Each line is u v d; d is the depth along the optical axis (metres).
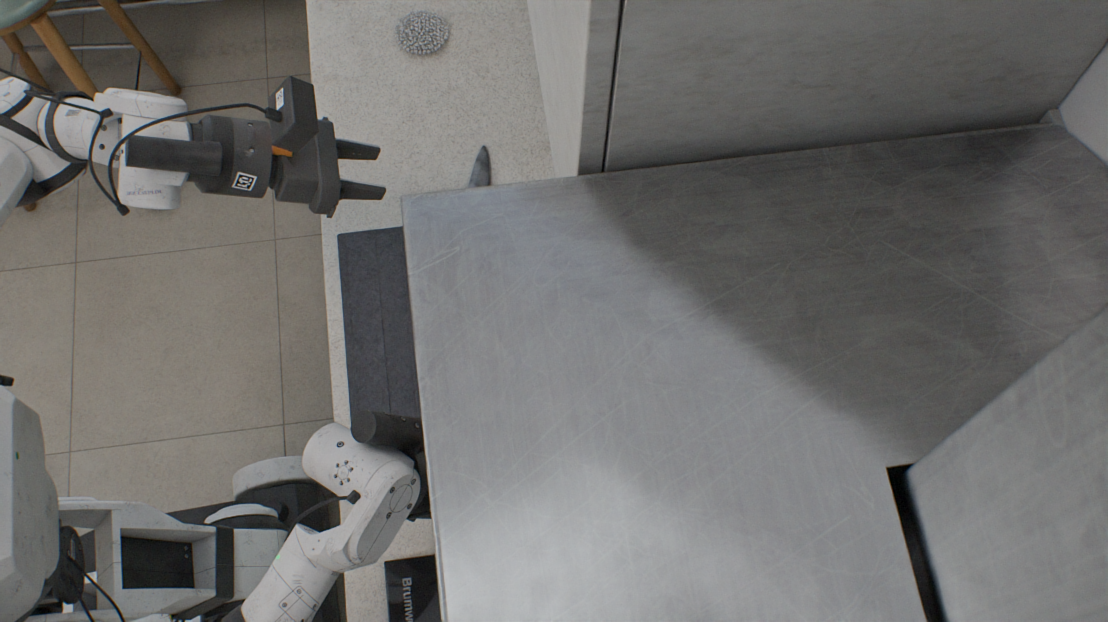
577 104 0.703
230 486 2.291
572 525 0.591
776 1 0.612
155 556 1.555
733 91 0.689
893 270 0.631
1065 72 0.724
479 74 1.629
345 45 1.644
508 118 1.600
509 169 1.567
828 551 0.511
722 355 0.577
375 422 1.113
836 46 0.660
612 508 0.580
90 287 2.461
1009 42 0.682
